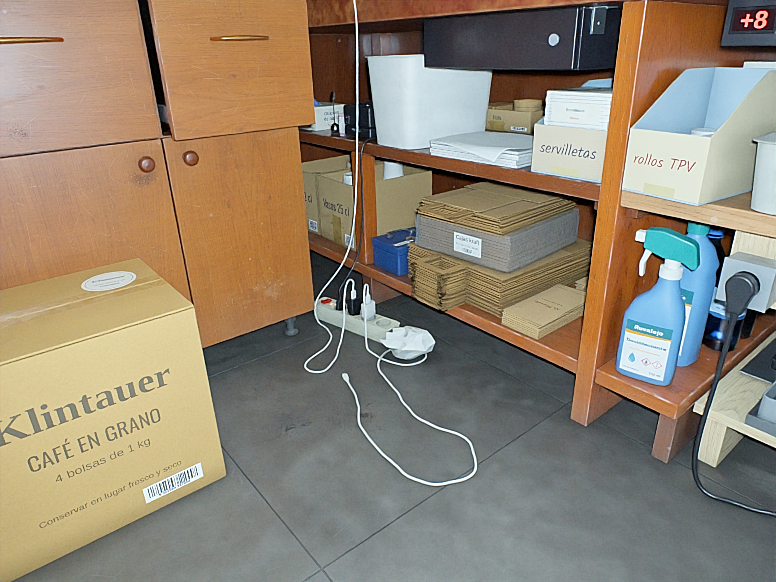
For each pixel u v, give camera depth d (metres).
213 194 1.125
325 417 1.104
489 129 1.519
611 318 0.982
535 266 1.239
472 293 1.261
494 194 1.330
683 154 0.762
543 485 0.917
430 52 1.108
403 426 1.071
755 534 0.811
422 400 1.149
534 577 0.757
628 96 0.814
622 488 0.905
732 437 0.956
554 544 0.807
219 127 1.017
